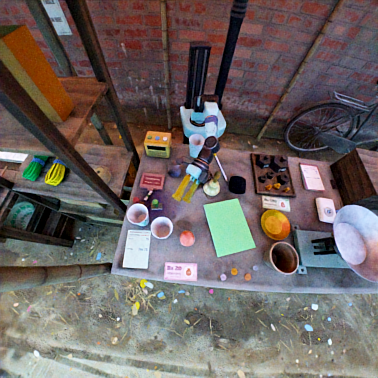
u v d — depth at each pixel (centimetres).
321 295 122.2
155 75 148.6
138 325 111.9
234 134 204.1
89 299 118.2
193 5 98.6
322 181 77.0
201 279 56.2
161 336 109.1
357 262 40.8
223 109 175.1
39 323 107.9
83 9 31.1
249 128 194.5
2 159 82.0
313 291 54.3
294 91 144.0
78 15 31.5
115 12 105.5
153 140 72.0
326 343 105.7
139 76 151.1
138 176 75.2
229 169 78.5
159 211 67.6
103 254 134.1
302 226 66.0
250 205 70.0
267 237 63.7
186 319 114.7
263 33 107.7
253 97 157.2
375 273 36.1
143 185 71.1
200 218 66.7
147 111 189.7
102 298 119.1
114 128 203.5
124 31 116.7
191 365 101.0
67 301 116.5
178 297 121.7
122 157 77.6
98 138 195.1
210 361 102.4
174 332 110.5
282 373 97.8
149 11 103.9
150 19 108.4
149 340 107.6
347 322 111.8
